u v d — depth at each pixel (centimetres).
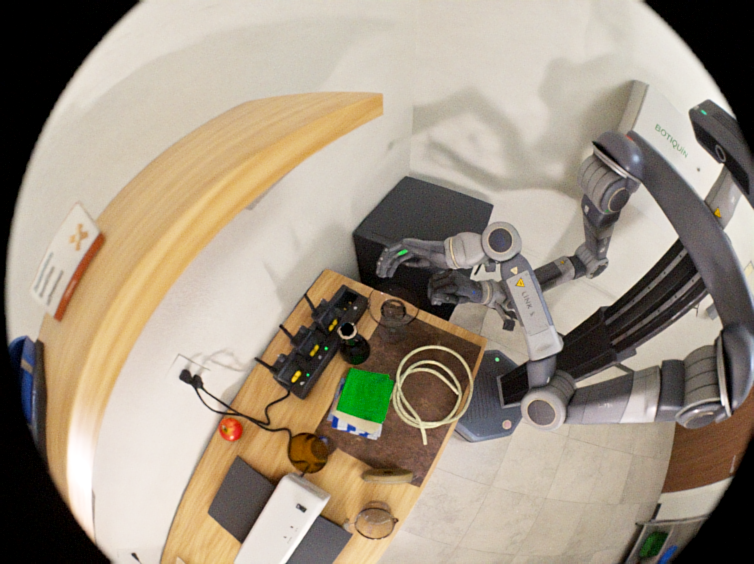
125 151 13.5
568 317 134.4
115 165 13.0
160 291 10.0
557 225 94.7
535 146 73.1
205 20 9.2
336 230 78.1
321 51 33.1
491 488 104.5
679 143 23.1
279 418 54.0
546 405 32.0
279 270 59.9
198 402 43.7
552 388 32.7
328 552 32.7
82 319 6.0
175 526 27.2
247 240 45.5
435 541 87.5
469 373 60.5
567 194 80.5
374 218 90.6
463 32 47.2
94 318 6.2
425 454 50.4
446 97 74.3
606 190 29.2
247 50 20.4
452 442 121.8
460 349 64.9
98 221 12.4
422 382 60.2
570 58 36.2
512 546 78.7
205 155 14.5
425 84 72.7
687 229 14.4
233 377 55.2
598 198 31.6
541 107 59.0
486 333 158.1
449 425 54.2
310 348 55.7
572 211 84.8
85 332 5.6
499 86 60.7
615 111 40.9
